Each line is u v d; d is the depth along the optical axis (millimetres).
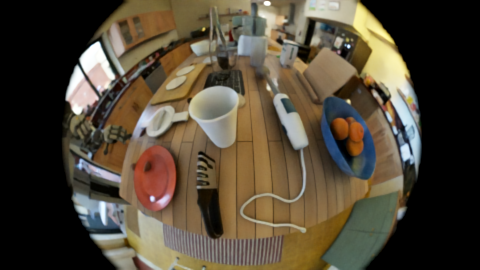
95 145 88
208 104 210
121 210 594
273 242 683
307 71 408
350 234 340
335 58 223
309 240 621
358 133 162
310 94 361
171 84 404
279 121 300
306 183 211
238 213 188
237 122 300
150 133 264
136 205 165
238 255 613
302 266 400
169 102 365
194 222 172
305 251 542
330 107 272
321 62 307
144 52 1007
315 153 248
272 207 192
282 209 187
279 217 178
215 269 477
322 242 550
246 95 358
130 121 855
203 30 1760
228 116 155
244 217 179
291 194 203
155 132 267
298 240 653
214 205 186
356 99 1350
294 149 257
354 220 458
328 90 291
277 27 4419
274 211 187
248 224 175
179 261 464
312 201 187
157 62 1123
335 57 222
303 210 179
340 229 567
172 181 204
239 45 517
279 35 3922
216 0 991
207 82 409
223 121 157
